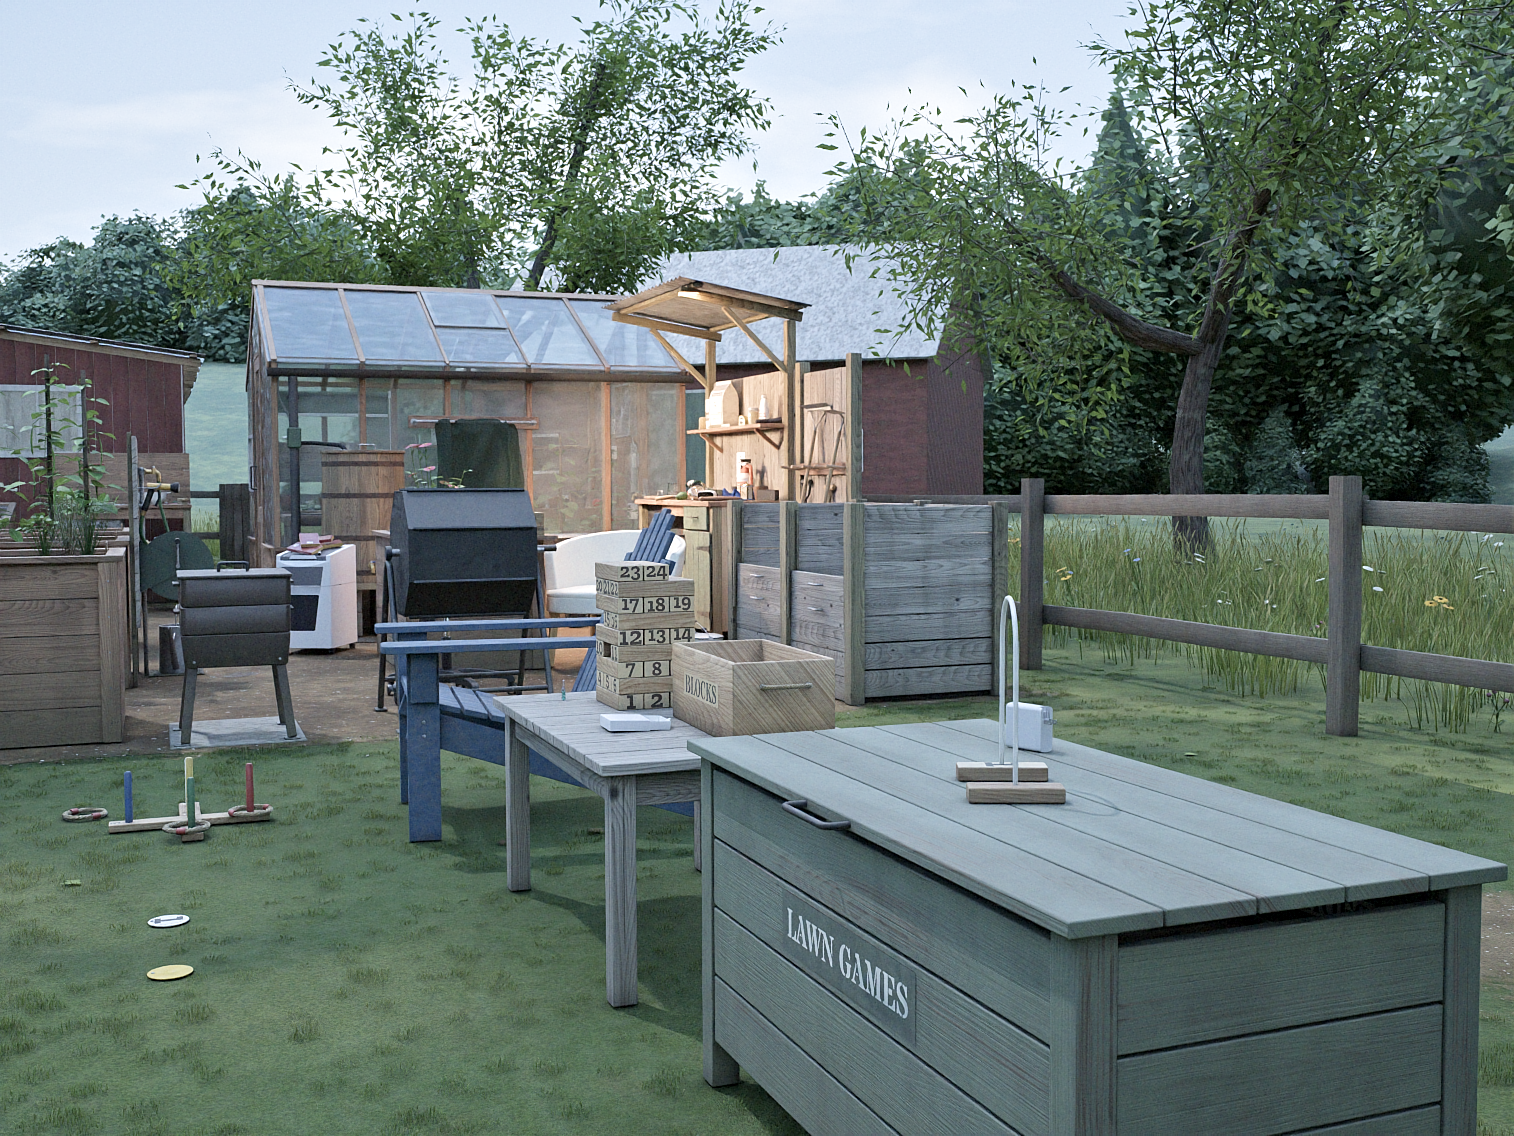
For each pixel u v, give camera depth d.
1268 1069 1.609
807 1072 2.161
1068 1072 1.526
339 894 3.748
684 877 3.896
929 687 7.020
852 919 2.007
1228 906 1.555
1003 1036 1.651
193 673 5.874
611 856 2.904
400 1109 2.458
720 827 2.474
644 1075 2.595
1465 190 39.032
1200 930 2.019
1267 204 12.784
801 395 9.251
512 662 8.202
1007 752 2.413
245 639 5.921
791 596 7.518
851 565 6.813
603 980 3.091
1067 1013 1.525
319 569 8.938
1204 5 12.636
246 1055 2.693
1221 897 1.568
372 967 3.181
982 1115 1.698
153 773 5.333
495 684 7.646
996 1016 1.667
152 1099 2.502
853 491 8.608
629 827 2.911
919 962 1.831
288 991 3.033
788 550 7.496
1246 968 1.591
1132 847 1.784
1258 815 1.951
